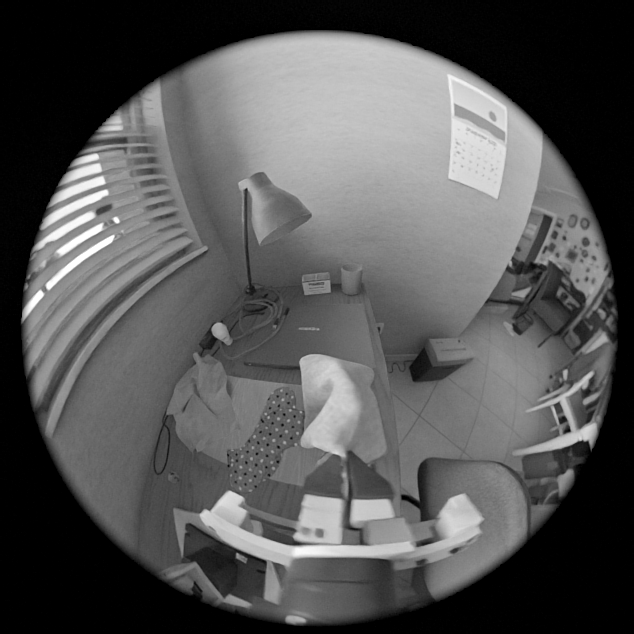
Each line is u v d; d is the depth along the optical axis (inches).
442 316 27.92
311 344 14.00
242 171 11.99
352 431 4.57
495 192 7.63
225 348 15.67
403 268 21.39
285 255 21.91
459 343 27.98
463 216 12.64
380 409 9.84
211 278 19.23
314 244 20.27
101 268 4.54
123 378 6.50
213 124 5.73
